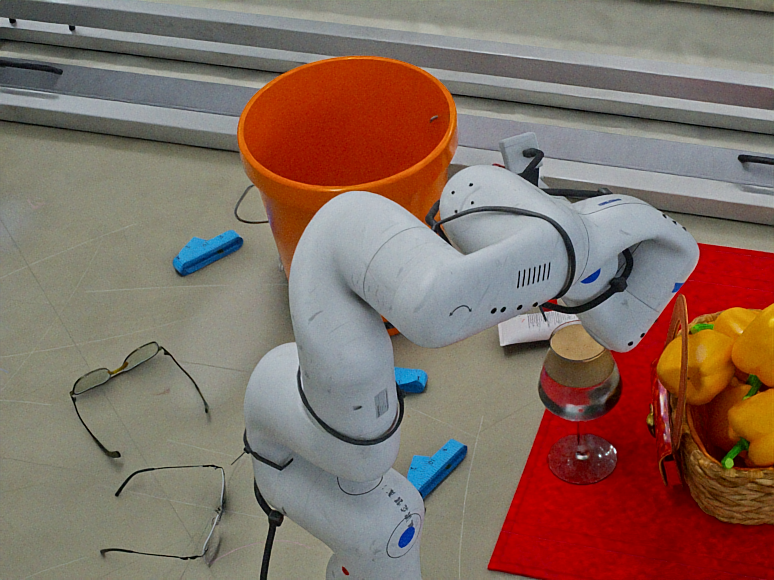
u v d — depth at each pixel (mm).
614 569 2283
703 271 2627
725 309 2573
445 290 1749
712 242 2673
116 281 2717
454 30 3072
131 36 3076
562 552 2307
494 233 1826
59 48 3122
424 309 1750
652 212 2012
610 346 2079
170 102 2959
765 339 2246
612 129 2862
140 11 2954
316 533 2000
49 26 3115
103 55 3098
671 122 2862
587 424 2449
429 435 2464
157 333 2636
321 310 1827
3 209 2849
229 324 2637
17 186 2884
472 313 1777
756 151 2800
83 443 2503
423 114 2563
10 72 3031
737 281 2608
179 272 2708
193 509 2409
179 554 2360
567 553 2305
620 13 3069
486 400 2498
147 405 2542
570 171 2750
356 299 1846
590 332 2077
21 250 2781
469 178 1866
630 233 1978
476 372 2535
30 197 2863
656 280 2048
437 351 2568
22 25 3124
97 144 2938
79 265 2747
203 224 2787
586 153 2788
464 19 3091
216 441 2487
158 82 2965
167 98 2960
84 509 2423
